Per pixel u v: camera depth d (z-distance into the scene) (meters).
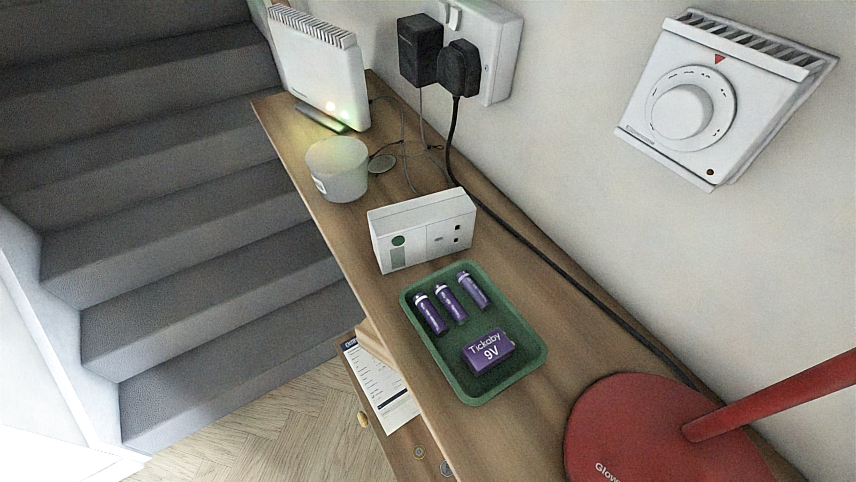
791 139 0.219
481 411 0.328
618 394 0.319
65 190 1.244
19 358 1.028
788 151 0.223
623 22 0.276
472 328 0.376
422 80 0.443
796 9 0.196
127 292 1.374
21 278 1.126
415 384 0.343
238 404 1.431
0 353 0.977
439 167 0.541
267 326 1.484
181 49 1.412
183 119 1.439
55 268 1.218
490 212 0.475
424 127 0.606
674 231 0.309
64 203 1.269
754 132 0.212
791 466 0.300
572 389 0.340
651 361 0.356
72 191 1.257
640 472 0.278
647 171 0.308
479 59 0.380
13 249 1.149
